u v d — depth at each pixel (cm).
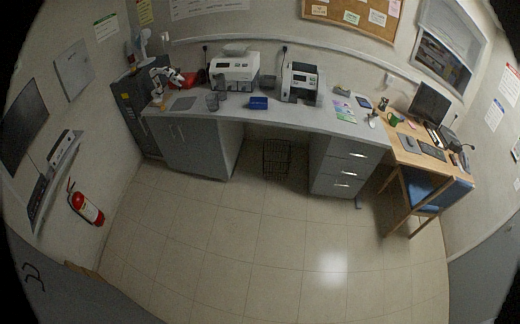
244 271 114.9
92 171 95.6
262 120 96.8
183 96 114.4
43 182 32.6
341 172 113.6
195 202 147.3
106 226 112.2
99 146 102.2
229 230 134.0
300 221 140.4
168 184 156.8
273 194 155.5
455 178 55.1
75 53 45.5
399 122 112.3
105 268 93.1
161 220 133.5
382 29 80.9
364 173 115.9
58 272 25.7
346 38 97.6
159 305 88.9
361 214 143.1
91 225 91.6
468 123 85.7
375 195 155.2
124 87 100.1
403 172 114.2
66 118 58.2
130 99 109.5
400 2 58.2
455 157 94.6
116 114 118.3
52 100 39.2
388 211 143.5
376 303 92.5
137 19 92.5
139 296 88.8
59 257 44.0
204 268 113.6
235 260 119.6
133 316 58.3
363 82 119.8
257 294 104.7
